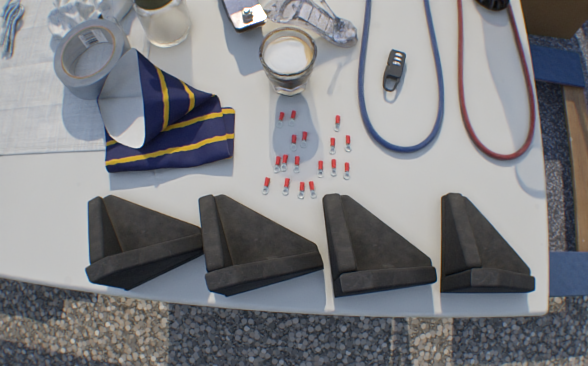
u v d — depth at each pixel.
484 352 1.256
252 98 0.638
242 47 0.658
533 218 0.597
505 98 0.640
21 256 0.586
